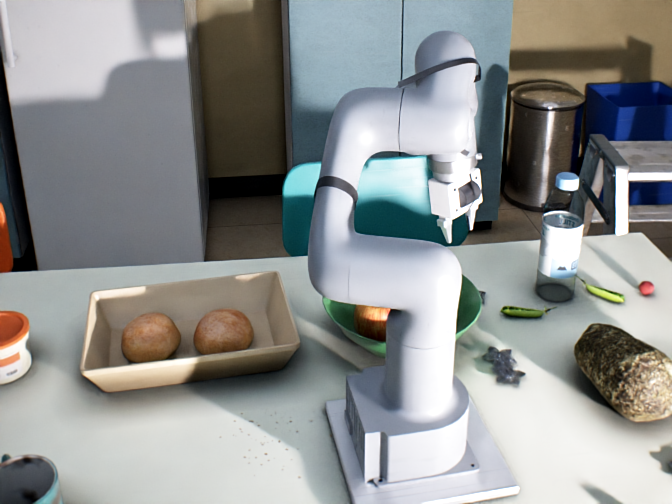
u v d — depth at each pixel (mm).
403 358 854
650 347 974
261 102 3207
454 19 2659
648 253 1371
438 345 842
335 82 2702
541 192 3111
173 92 2506
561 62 3262
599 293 1241
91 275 1346
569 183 1173
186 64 2479
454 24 2666
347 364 1102
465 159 1162
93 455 939
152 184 2613
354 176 913
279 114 3232
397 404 881
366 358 1114
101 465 923
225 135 3244
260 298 1231
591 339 1027
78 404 1028
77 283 1321
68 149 2542
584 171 1922
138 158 2575
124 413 1011
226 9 3058
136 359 1092
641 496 854
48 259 2678
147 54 2454
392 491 864
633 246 1397
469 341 1146
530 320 1191
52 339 1169
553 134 3018
